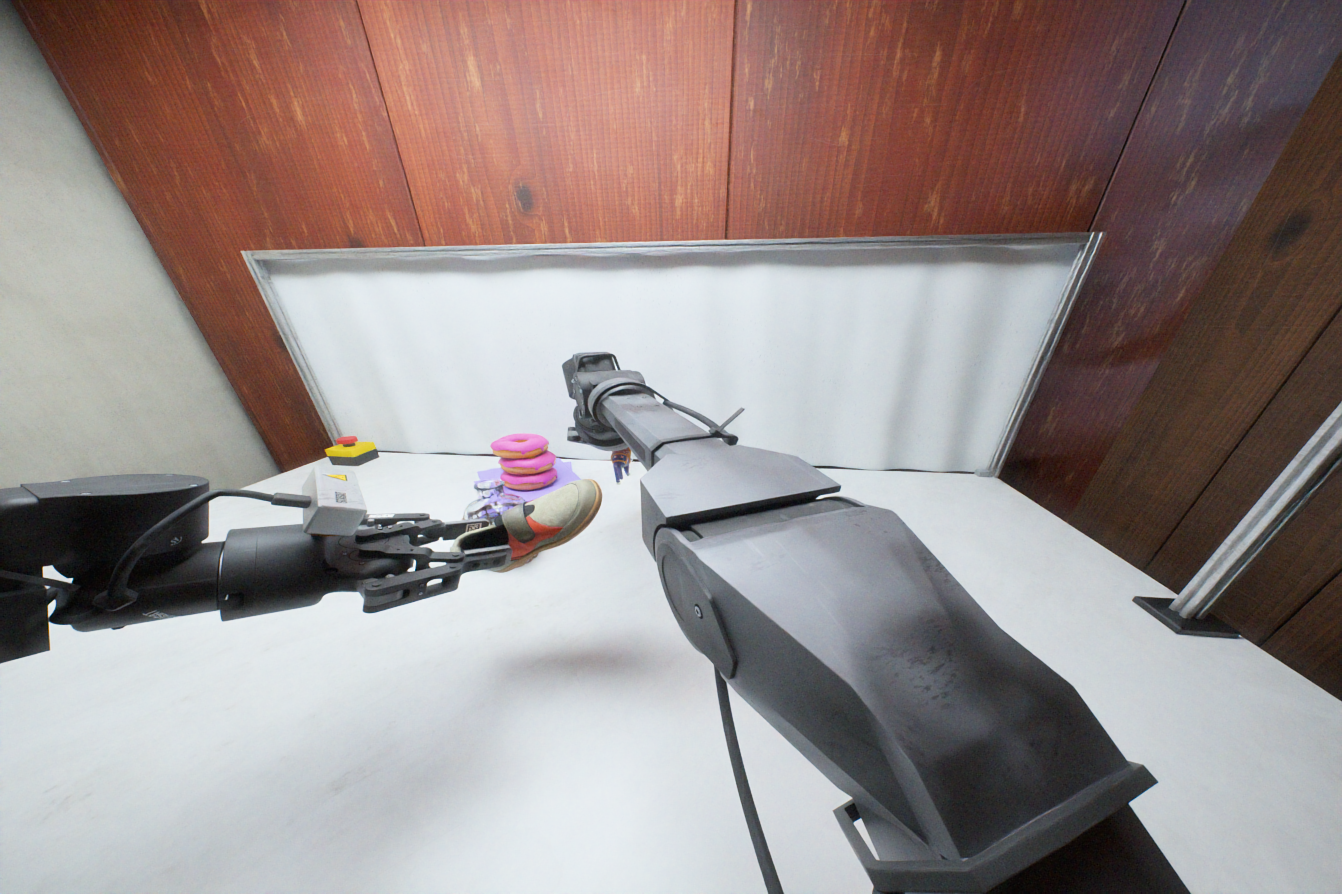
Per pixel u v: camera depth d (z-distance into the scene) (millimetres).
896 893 78
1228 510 629
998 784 83
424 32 683
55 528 206
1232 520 623
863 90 662
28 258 802
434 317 899
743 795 186
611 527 705
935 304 775
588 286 828
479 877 272
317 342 956
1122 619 493
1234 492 623
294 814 306
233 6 692
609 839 291
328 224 848
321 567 275
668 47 661
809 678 102
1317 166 551
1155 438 740
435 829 297
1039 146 674
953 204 723
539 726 370
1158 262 734
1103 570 584
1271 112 627
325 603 526
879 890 78
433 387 980
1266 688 403
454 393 985
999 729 89
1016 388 829
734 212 763
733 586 120
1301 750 347
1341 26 578
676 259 784
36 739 360
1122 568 589
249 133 782
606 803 312
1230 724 369
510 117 728
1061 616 498
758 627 113
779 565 128
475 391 978
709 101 689
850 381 867
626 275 808
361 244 861
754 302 803
